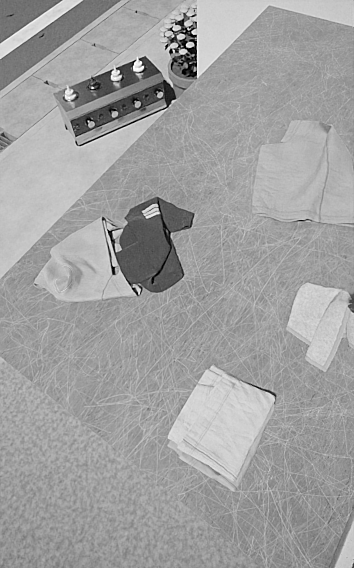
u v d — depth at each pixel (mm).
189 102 997
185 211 810
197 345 677
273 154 867
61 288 742
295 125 911
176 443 596
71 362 680
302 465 573
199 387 630
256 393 617
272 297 711
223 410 604
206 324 695
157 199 824
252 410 599
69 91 2063
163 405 632
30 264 789
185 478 577
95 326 710
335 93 970
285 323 684
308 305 686
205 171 875
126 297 734
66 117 2103
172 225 805
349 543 510
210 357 665
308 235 770
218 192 842
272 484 564
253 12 1378
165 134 945
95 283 745
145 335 694
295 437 593
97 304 732
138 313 716
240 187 844
